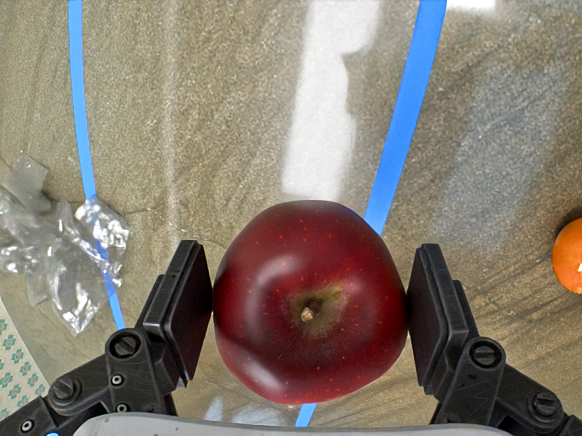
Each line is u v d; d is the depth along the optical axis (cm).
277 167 32.9
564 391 38.2
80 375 8.7
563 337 34.0
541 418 7.2
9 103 37.9
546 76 22.8
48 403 8.2
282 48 27.5
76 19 30.0
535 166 26.4
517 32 21.9
